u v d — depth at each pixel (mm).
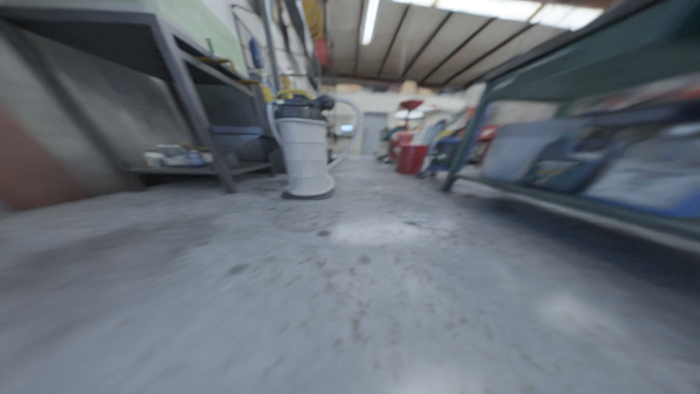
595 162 510
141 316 273
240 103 1367
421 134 8022
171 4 613
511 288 349
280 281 351
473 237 551
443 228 609
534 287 353
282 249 461
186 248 454
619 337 261
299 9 1513
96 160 846
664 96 1283
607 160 508
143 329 254
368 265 406
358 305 302
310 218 665
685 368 225
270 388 196
